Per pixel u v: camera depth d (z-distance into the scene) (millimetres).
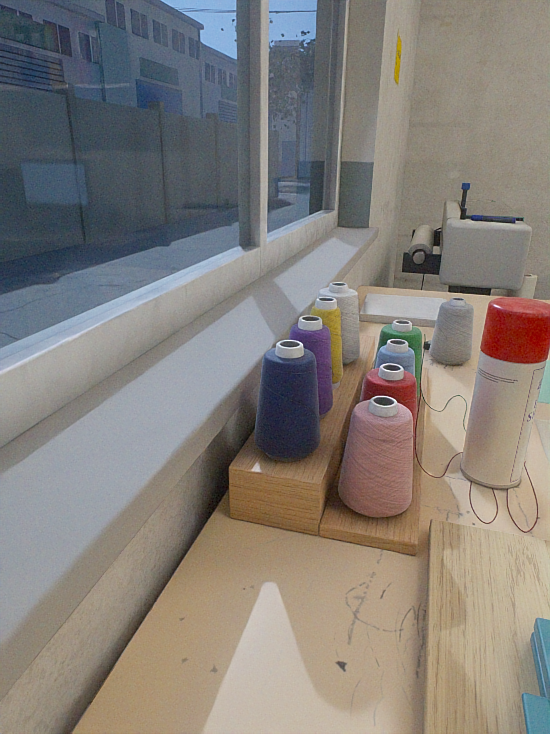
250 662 370
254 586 436
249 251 917
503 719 319
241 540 487
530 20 2656
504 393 530
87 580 305
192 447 432
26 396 427
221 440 586
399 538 471
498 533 478
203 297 745
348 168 1647
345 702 344
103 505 339
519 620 388
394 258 3149
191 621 402
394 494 477
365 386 555
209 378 534
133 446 408
